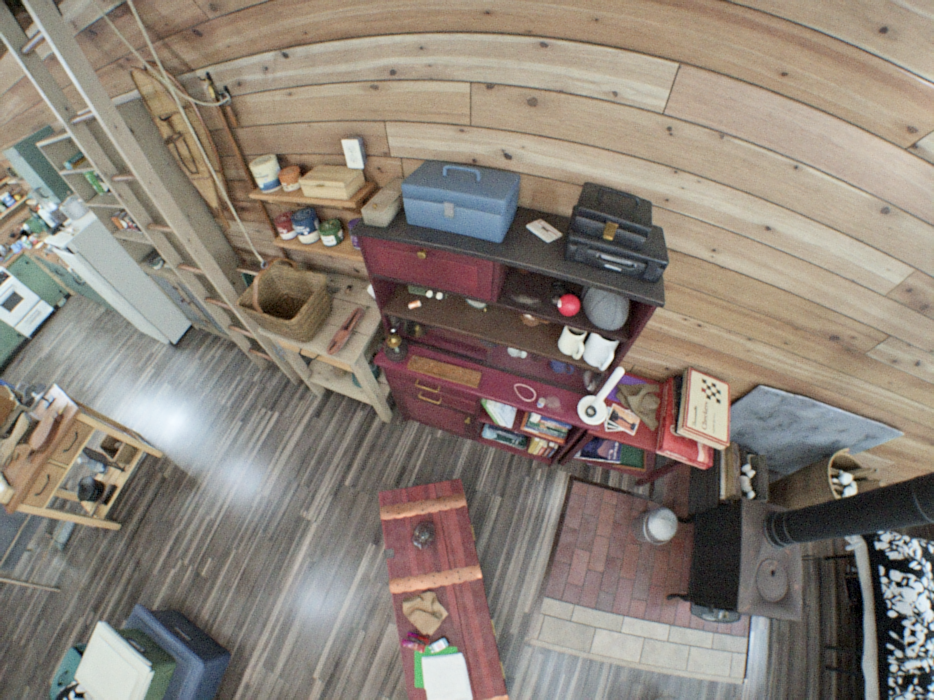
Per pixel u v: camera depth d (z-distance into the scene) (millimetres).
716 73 544
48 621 1223
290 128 1070
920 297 637
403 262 1096
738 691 1131
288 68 859
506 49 682
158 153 1233
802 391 1200
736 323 1101
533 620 1476
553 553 1671
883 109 392
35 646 1115
